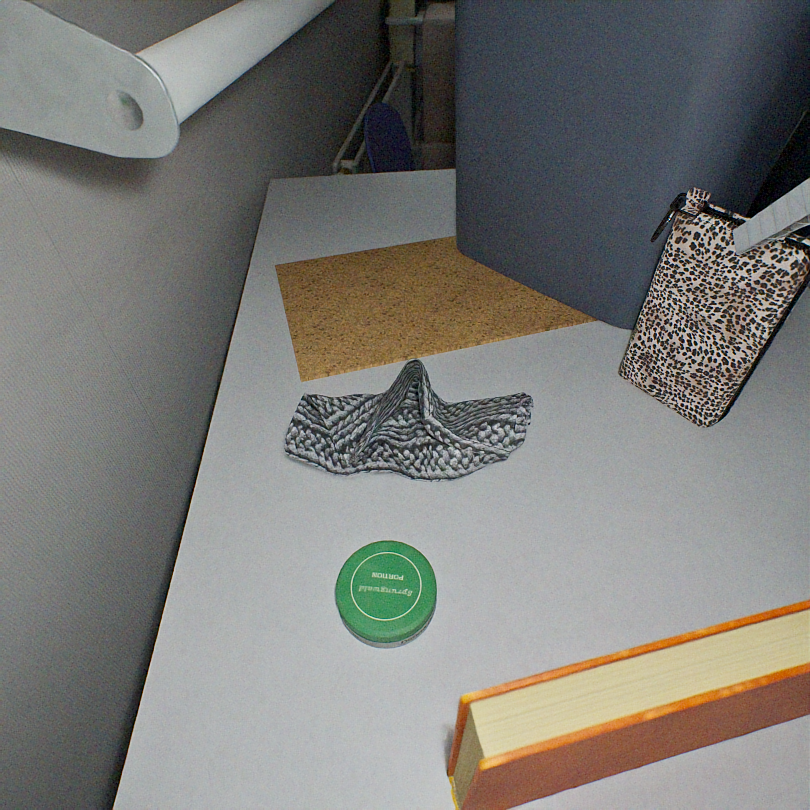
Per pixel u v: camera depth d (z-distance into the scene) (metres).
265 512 0.422
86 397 0.497
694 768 0.296
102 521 0.533
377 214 0.803
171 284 0.629
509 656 0.340
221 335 0.769
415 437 0.455
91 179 0.486
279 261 0.707
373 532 0.407
